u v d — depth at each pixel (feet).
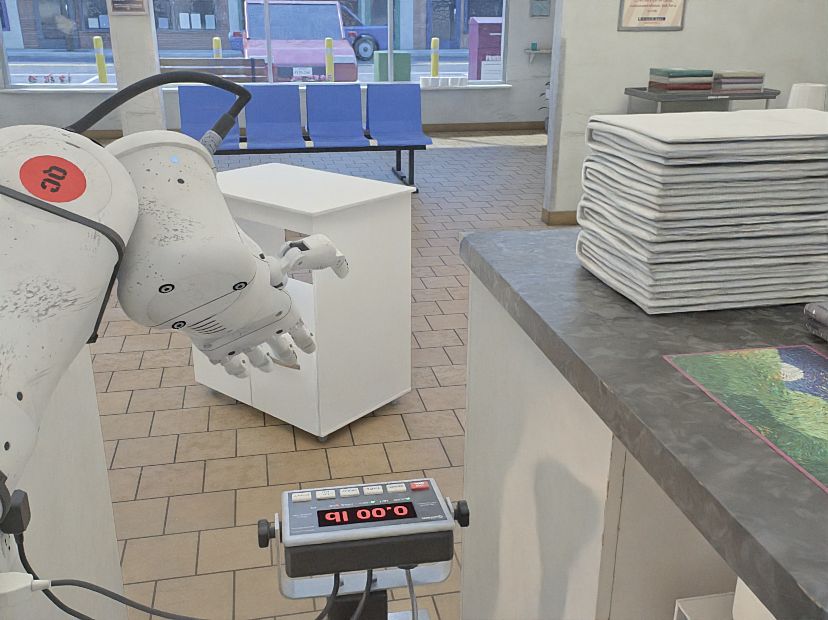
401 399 10.548
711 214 3.390
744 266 3.525
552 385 3.555
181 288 1.462
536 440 3.817
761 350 3.155
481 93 33.000
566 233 4.783
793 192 3.446
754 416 2.646
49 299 1.239
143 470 8.920
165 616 2.754
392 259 9.534
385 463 9.069
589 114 18.301
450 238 17.917
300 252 1.940
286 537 2.587
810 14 18.526
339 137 22.327
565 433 3.438
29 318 1.214
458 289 14.677
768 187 3.414
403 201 9.448
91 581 4.224
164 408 10.287
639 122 3.625
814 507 2.174
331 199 8.844
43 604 3.352
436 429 9.804
